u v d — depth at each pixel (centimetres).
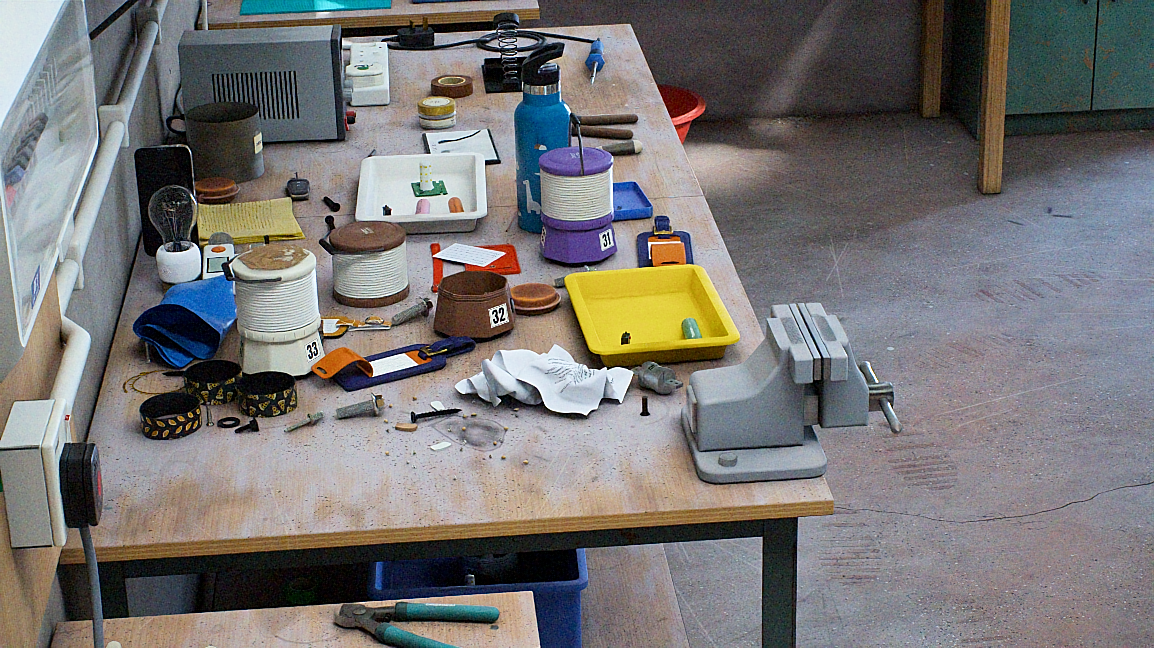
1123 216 532.0
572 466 223.7
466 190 301.7
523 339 254.2
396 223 285.8
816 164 573.4
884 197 548.6
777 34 602.5
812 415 224.0
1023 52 577.1
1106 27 576.5
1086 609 361.9
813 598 367.5
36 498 164.9
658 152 315.7
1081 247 513.5
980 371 450.4
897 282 496.1
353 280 263.4
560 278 268.1
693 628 359.5
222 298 261.9
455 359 249.4
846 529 389.5
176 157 276.7
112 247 264.0
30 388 178.4
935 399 438.4
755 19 600.3
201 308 260.8
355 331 257.6
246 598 331.7
